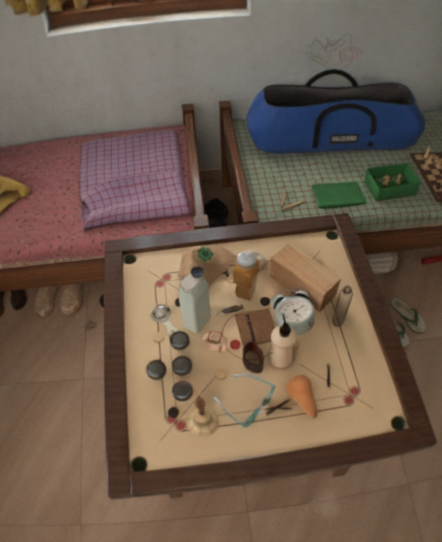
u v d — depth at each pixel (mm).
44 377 1962
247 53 2149
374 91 2183
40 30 1928
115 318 1456
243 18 2011
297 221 1696
